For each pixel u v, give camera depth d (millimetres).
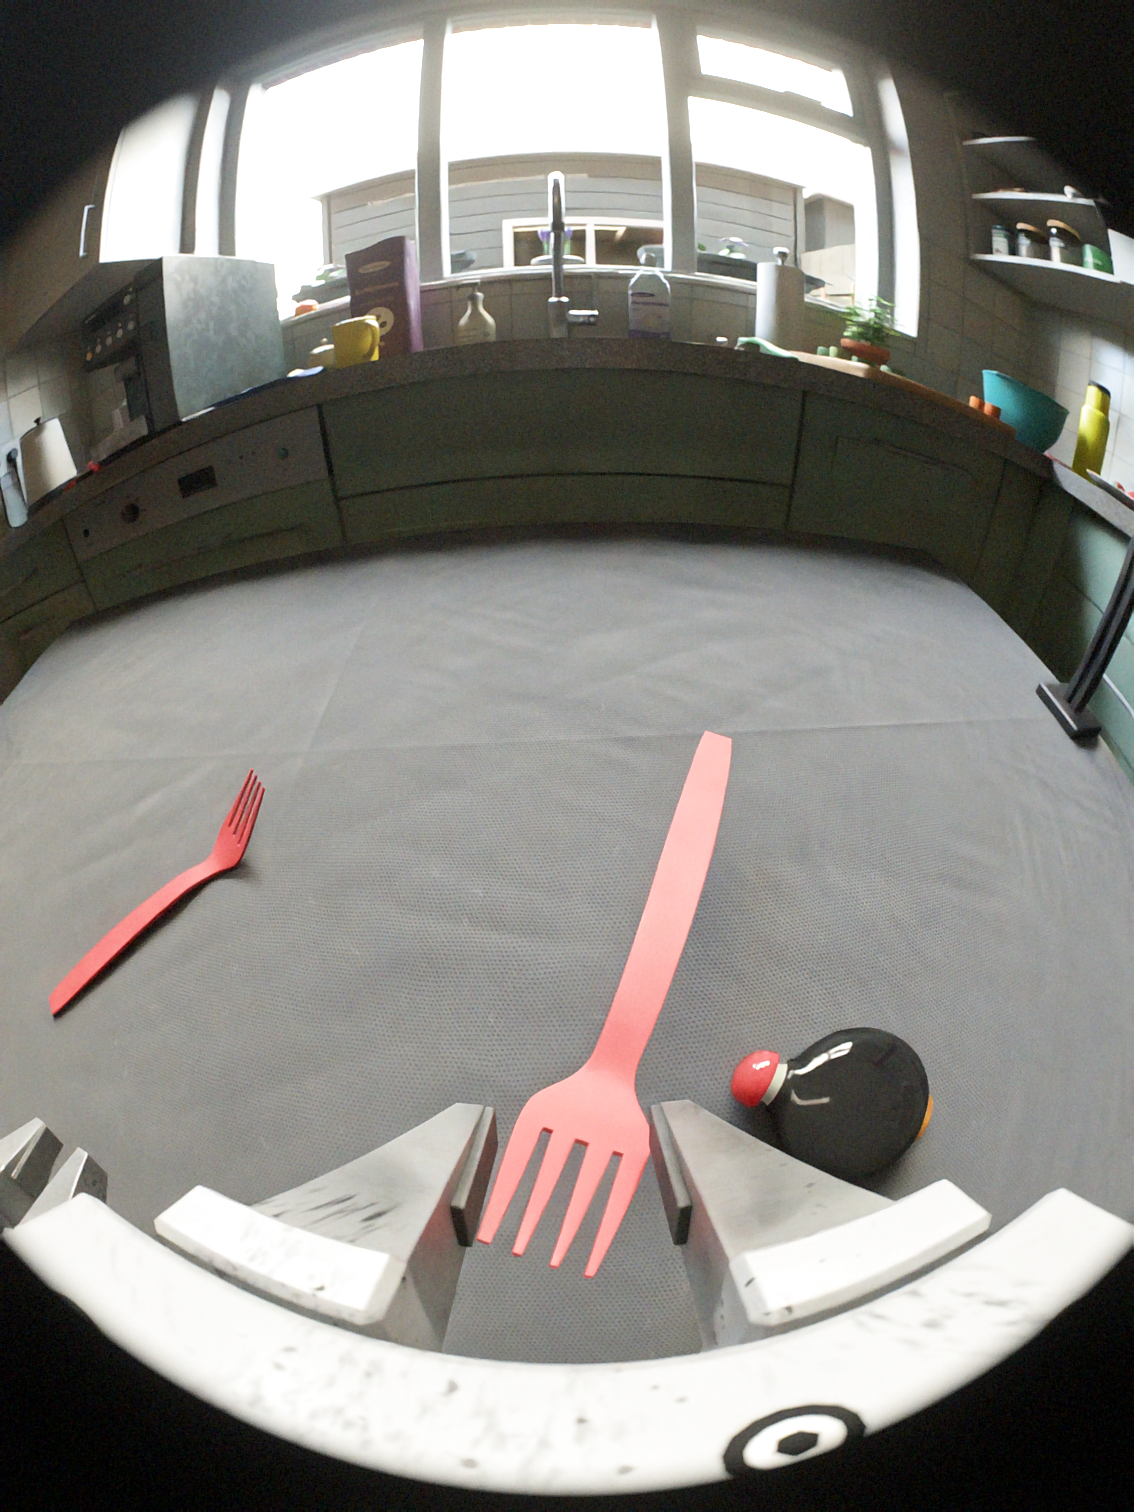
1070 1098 87
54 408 528
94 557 538
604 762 251
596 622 343
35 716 303
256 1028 148
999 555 592
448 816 228
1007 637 355
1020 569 593
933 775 236
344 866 207
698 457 544
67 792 231
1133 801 199
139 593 607
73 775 244
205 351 477
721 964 174
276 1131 118
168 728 278
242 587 434
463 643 329
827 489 561
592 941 184
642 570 403
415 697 290
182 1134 104
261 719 281
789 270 584
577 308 784
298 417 471
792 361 412
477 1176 55
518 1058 150
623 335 831
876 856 203
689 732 265
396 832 222
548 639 329
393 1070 144
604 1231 52
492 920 191
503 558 425
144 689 315
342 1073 141
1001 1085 109
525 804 233
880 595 390
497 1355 58
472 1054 151
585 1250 96
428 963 177
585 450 541
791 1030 151
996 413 460
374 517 587
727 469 554
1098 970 127
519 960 179
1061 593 499
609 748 258
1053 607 525
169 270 289
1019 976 143
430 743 263
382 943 182
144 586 600
